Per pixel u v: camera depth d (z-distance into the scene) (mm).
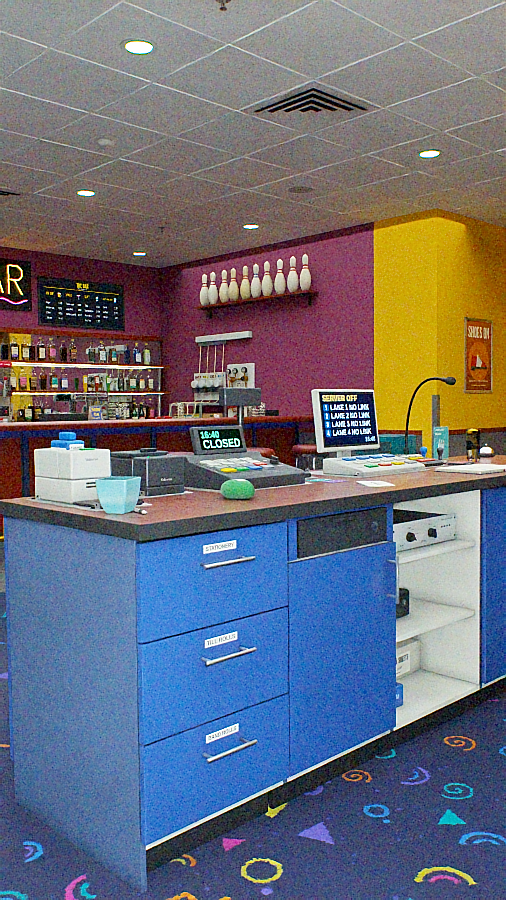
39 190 6382
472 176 6099
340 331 7919
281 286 8317
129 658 1908
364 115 4790
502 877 1971
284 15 3564
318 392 3131
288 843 2135
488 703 3114
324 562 2317
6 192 6398
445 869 2008
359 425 3286
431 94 4475
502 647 3051
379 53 3946
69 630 2104
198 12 3513
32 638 2253
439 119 4870
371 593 2476
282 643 2206
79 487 2212
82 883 1965
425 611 2964
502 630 3047
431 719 2871
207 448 2718
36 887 1951
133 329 9731
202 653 2005
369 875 1986
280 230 7911
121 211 7073
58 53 3904
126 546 1895
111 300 9491
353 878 1974
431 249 7119
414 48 3891
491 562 2974
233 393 2817
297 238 8277
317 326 8134
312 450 7527
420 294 7225
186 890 1932
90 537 2008
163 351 10000
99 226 7651
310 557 2332
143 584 1872
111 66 4059
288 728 2234
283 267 8440
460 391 7421
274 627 2182
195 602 1984
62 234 8006
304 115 4743
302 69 4121
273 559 2170
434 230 7088
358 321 7751
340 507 2326
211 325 9318
